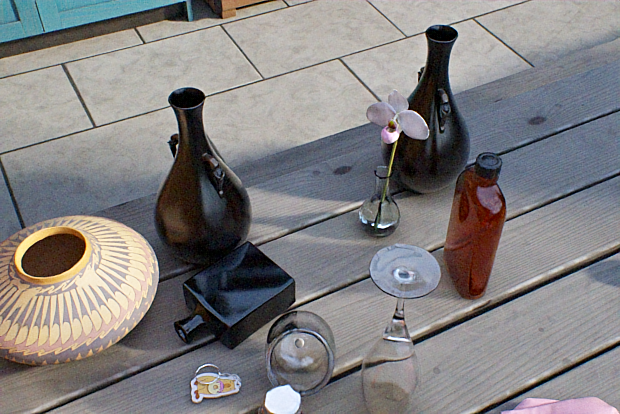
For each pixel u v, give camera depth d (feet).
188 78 8.776
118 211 5.173
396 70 8.947
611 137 4.186
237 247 3.351
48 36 9.078
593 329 3.255
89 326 2.890
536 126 4.251
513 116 4.315
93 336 2.885
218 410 2.955
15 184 7.455
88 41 9.288
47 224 3.227
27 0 8.464
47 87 8.605
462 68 8.989
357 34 9.500
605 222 3.716
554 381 3.069
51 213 7.176
